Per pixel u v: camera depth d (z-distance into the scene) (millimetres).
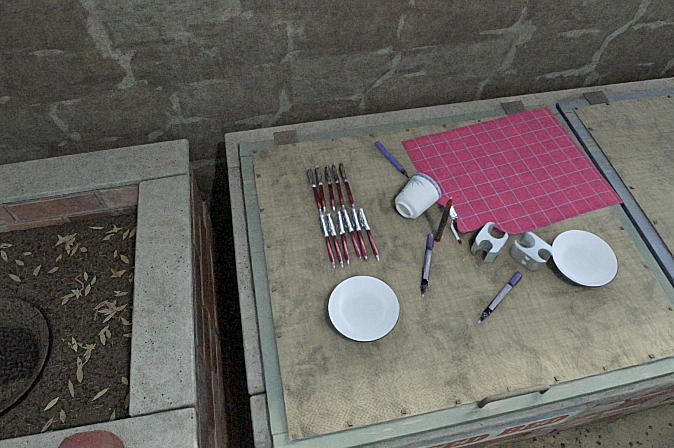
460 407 852
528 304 965
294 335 924
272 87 1301
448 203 937
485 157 1191
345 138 1226
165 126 1339
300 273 1001
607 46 1427
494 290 983
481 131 1244
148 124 1311
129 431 845
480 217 1086
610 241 1053
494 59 1378
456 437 1005
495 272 1007
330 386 869
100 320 1103
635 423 1441
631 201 1125
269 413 845
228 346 1505
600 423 1448
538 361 897
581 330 934
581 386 874
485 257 1008
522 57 1394
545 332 931
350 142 1219
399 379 876
